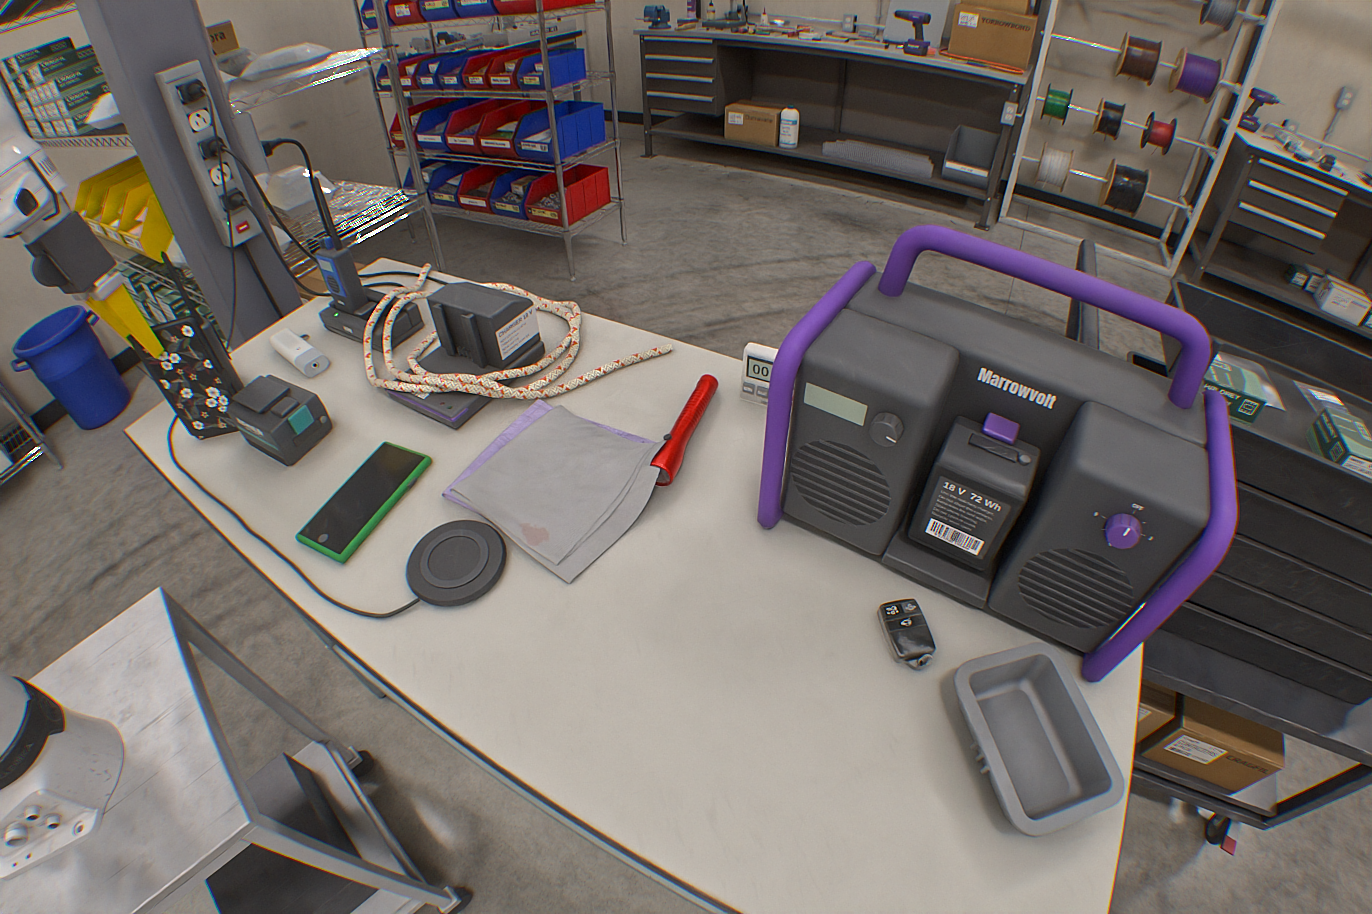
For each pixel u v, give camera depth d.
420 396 0.688
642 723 0.443
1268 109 2.464
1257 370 0.798
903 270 0.476
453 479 0.625
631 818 0.392
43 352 1.770
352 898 0.809
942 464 0.448
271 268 0.948
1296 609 0.700
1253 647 0.788
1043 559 0.420
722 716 0.447
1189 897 0.943
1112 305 0.387
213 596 1.523
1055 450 0.454
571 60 2.190
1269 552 0.678
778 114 3.486
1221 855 0.991
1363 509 0.569
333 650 1.146
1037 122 3.285
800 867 0.365
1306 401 0.782
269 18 2.341
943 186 3.215
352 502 0.587
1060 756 0.402
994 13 2.657
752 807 0.397
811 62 3.690
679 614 0.512
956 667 0.468
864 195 3.540
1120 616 0.407
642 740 0.434
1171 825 1.060
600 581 0.536
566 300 2.620
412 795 1.179
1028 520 0.449
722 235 3.076
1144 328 2.527
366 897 0.841
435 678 0.466
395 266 0.994
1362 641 0.662
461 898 0.985
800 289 2.667
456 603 0.510
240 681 0.843
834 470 0.495
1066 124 3.195
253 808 0.526
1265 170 2.204
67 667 0.590
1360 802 0.999
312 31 2.573
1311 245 2.258
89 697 0.566
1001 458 0.437
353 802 0.968
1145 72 2.450
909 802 0.393
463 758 1.247
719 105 3.610
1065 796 0.380
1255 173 2.241
